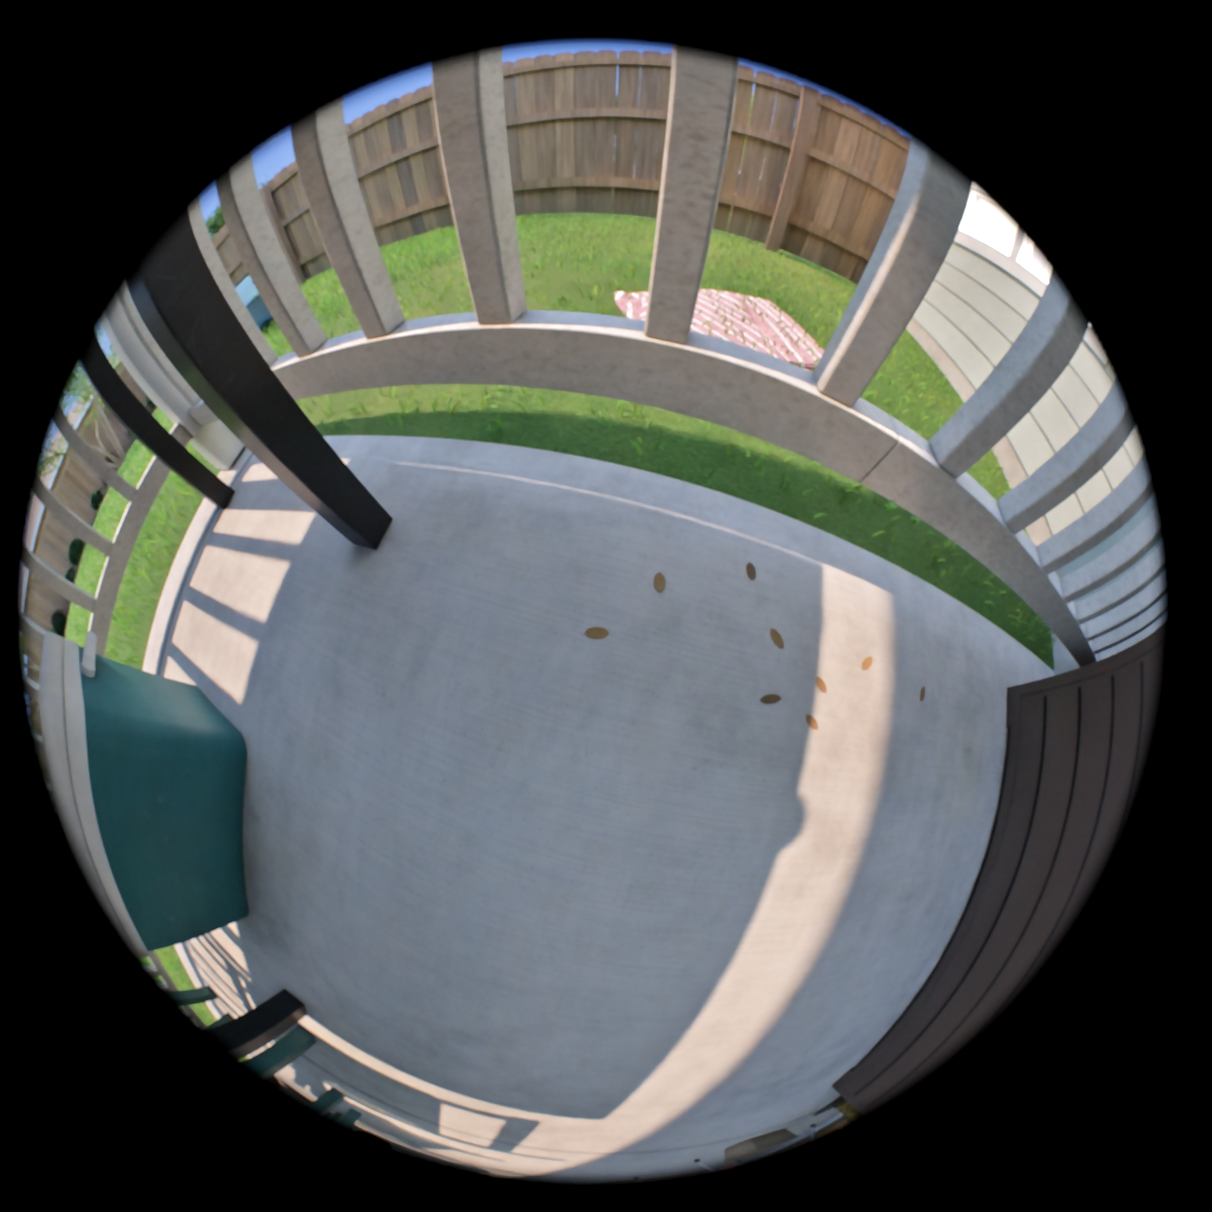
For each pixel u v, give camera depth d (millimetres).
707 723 308
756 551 367
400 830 267
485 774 291
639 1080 128
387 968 197
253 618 335
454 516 379
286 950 169
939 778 268
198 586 353
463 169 61
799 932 222
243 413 130
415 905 238
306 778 275
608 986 210
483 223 104
